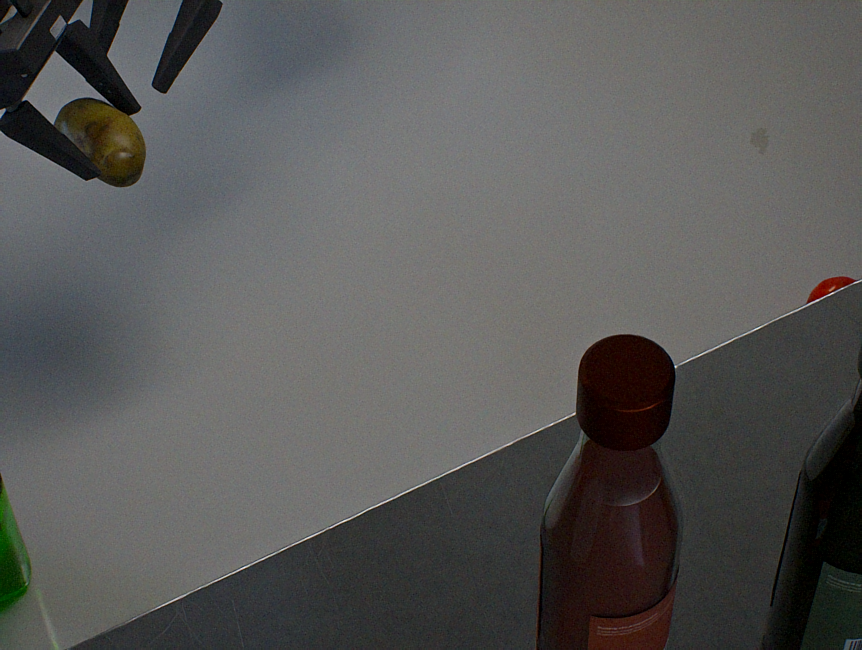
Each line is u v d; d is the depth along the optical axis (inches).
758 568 31.51
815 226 73.14
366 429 67.66
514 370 69.15
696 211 73.72
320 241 73.12
